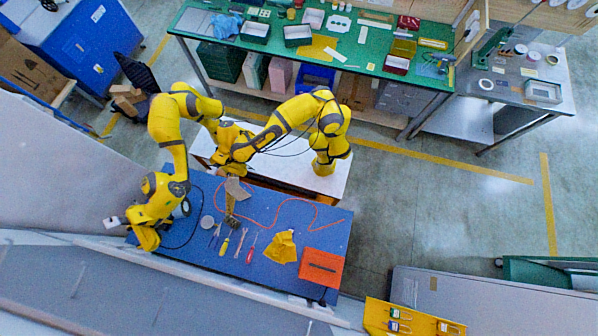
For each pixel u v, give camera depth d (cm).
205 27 176.5
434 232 204.9
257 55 214.5
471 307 100.0
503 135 239.4
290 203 131.8
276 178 148.9
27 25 186.3
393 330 92.4
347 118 92.6
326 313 89.5
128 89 217.7
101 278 60.5
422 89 166.2
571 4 145.5
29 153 93.6
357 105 219.7
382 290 188.7
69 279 54.0
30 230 97.6
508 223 208.0
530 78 159.1
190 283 80.3
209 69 226.8
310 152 155.5
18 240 79.1
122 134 237.4
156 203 74.5
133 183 152.2
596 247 201.2
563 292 68.7
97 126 240.5
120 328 39.5
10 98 83.9
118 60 220.6
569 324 65.2
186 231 126.1
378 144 234.9
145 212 76.2
